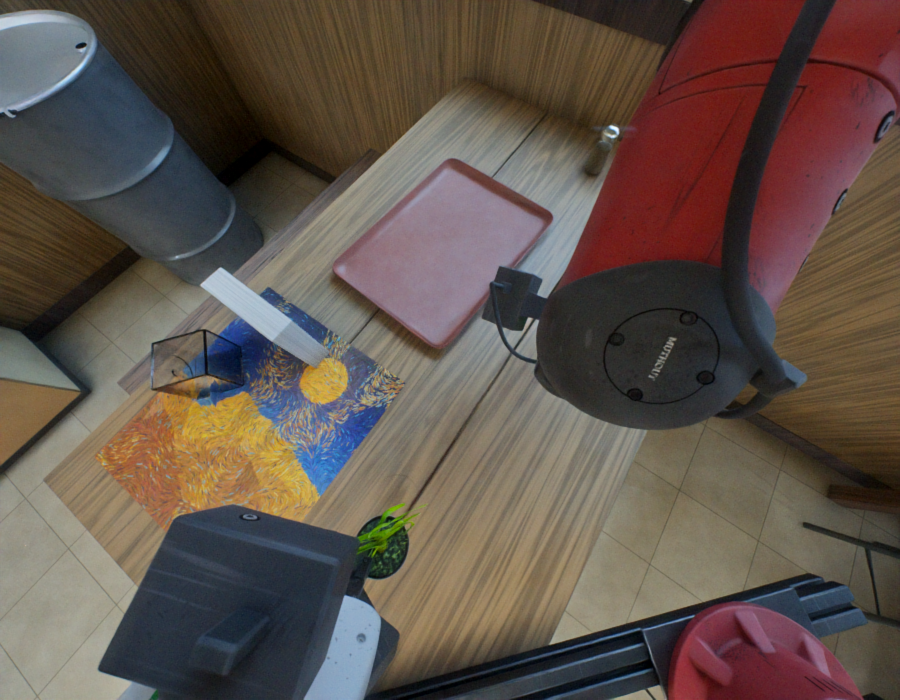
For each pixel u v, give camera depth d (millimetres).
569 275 138
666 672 312
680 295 99
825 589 343
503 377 469
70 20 804
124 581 992
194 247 1160
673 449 1111
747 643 307
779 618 318
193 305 1338
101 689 901
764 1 84
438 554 390
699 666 302
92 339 1288
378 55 830
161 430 446
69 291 1286
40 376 1059
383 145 1108
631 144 118
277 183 1577
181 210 1047
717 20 93
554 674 317
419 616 368
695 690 300
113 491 420
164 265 1226
